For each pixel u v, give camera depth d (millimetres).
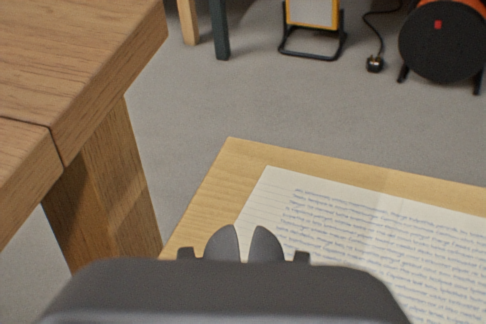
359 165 572
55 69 466
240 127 1767
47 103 440
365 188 553
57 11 520
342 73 1894
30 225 1582
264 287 90
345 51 1966
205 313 81
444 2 1649
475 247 501
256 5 2183
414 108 1764
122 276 93
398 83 1842
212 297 86
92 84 459
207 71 1952
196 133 1764
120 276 93
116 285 89
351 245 512
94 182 548
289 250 513
